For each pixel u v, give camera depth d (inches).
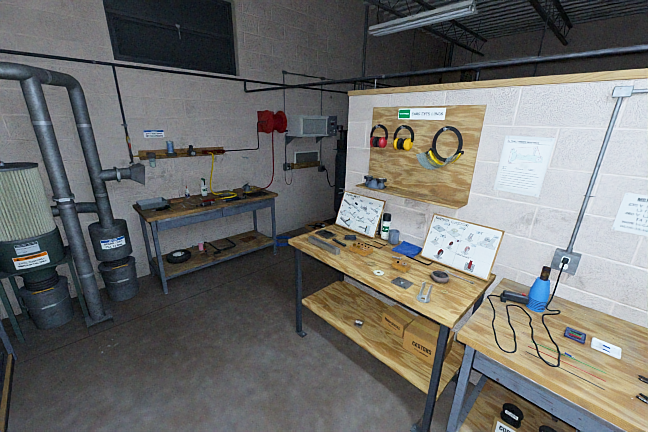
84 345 90.20
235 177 149.94
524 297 56.40
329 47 171.77
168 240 134.14
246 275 132.51
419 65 243.38
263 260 146.91
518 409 61.55
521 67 238.52
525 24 214.82
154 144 120.23
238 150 144.18
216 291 119.78
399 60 222.39
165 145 123.22
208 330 97.71
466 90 65.40
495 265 68.89
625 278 52.68
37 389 75.45
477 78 70.45
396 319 81.15
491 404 64.99
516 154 60.85
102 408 70.92
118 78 106.68
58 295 95.91
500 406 64.58
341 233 91.91
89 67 100.42
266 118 145.68
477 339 48.01
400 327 79.74
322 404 73.11
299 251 87.57
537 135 57.68
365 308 92.43
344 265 71.61
